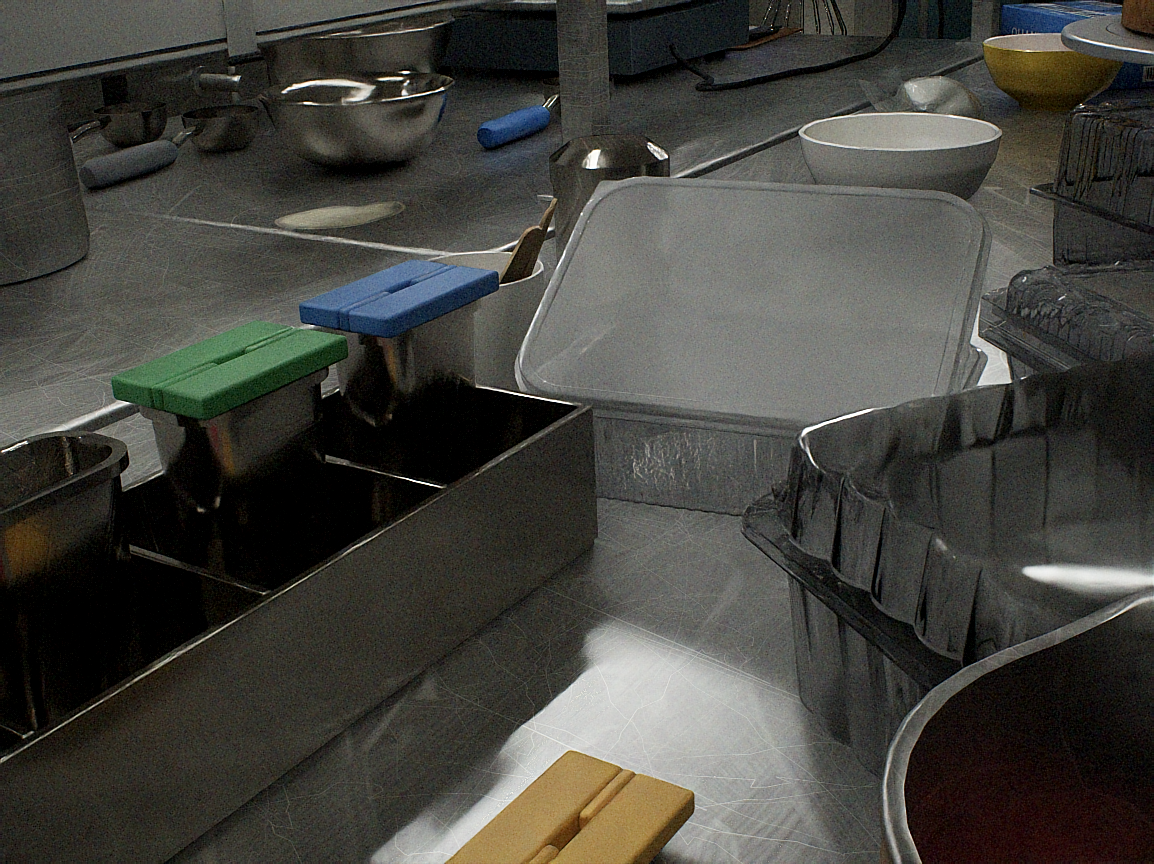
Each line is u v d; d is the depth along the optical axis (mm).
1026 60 1365
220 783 406
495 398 564
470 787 423
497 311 646
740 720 450
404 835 403
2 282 964
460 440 538
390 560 455
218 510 443
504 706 463
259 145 1408
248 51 794
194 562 456
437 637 484
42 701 394
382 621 457
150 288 943
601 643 497
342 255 999
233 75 3418
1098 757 240
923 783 216
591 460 549
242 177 1266
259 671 412
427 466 523
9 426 717
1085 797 243
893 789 195
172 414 429
